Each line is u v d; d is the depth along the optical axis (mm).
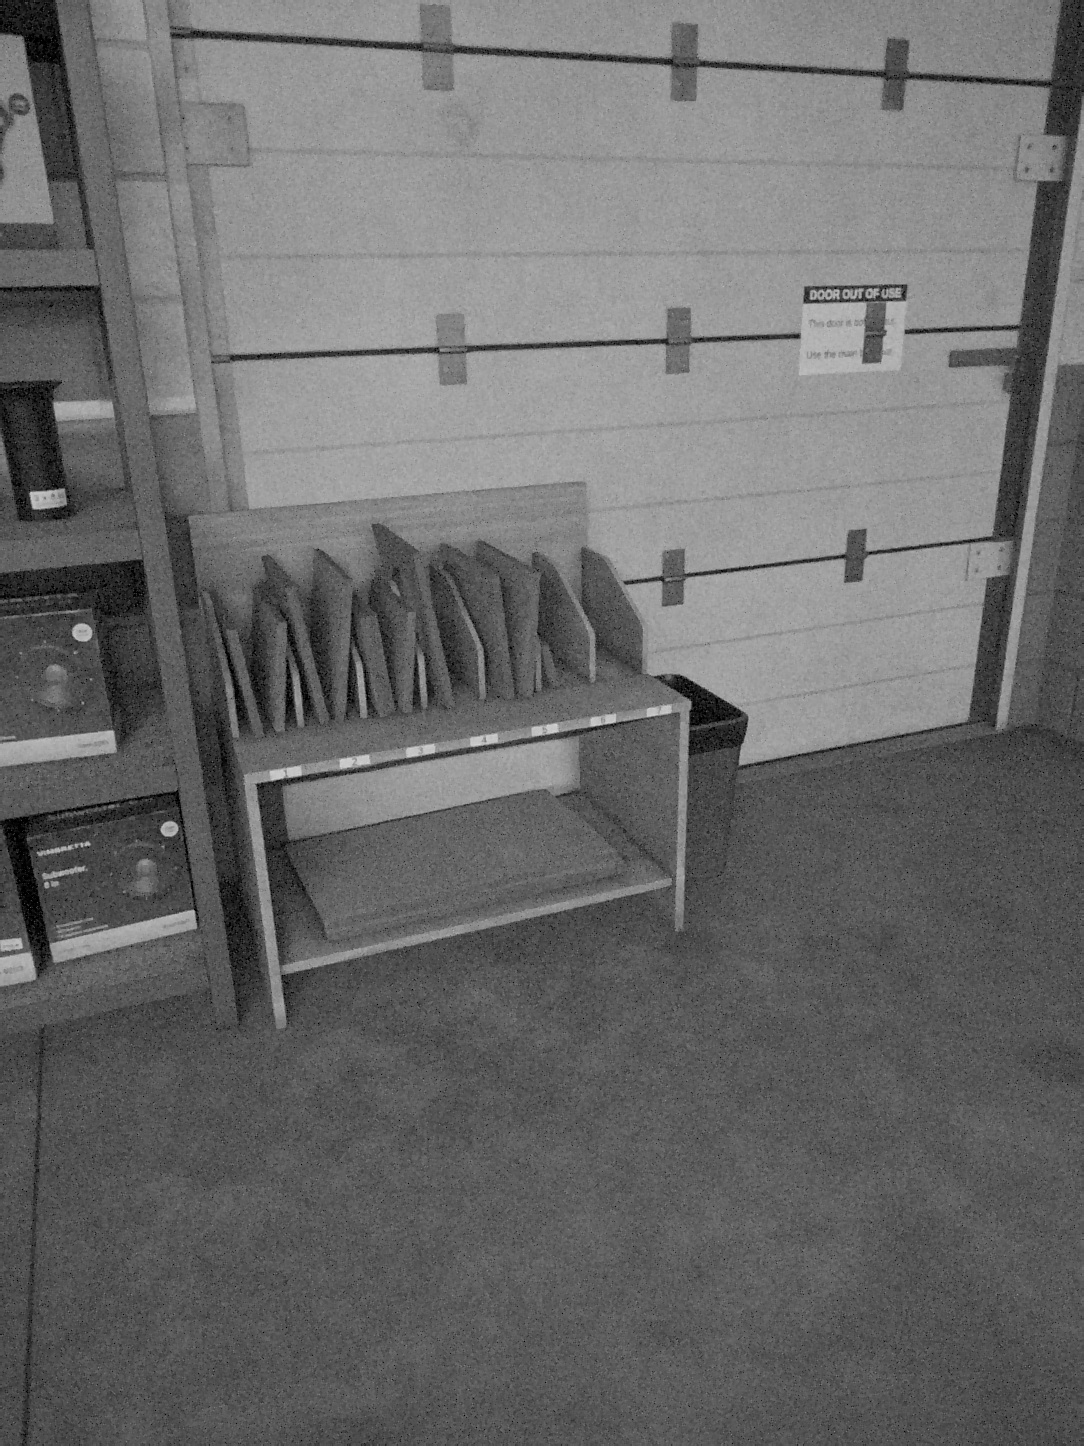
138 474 1599
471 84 2159
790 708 2971
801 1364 1323
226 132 2025
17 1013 1800
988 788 2834
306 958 1952
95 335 1998
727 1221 1529
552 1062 1856
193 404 2098
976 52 2538
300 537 2144
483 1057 1872
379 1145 1682
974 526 3000
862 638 2984
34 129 1470
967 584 3060
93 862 1891
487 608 2044
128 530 1618
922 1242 1489
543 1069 1839
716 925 2247
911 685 3106
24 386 1614
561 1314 1395
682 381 2536
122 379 1550
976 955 2126
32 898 1942
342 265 2180
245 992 2063
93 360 2010
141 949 1953
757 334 2569
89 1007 1843
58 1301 1430
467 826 2321
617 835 2372
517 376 2387
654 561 2665
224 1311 1410
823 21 2380
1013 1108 1728
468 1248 1495
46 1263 1487
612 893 2153
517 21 2152
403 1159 1653
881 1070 1819
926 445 2851
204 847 1827
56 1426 1270
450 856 2198
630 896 2363
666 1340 1357
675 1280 1440
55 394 2005
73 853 1871
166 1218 1556
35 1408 1291
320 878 2125
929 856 2501
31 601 1782
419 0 2076
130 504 1829
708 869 2414
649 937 2211
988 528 3021
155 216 1971
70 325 1978
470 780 2675
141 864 1930
